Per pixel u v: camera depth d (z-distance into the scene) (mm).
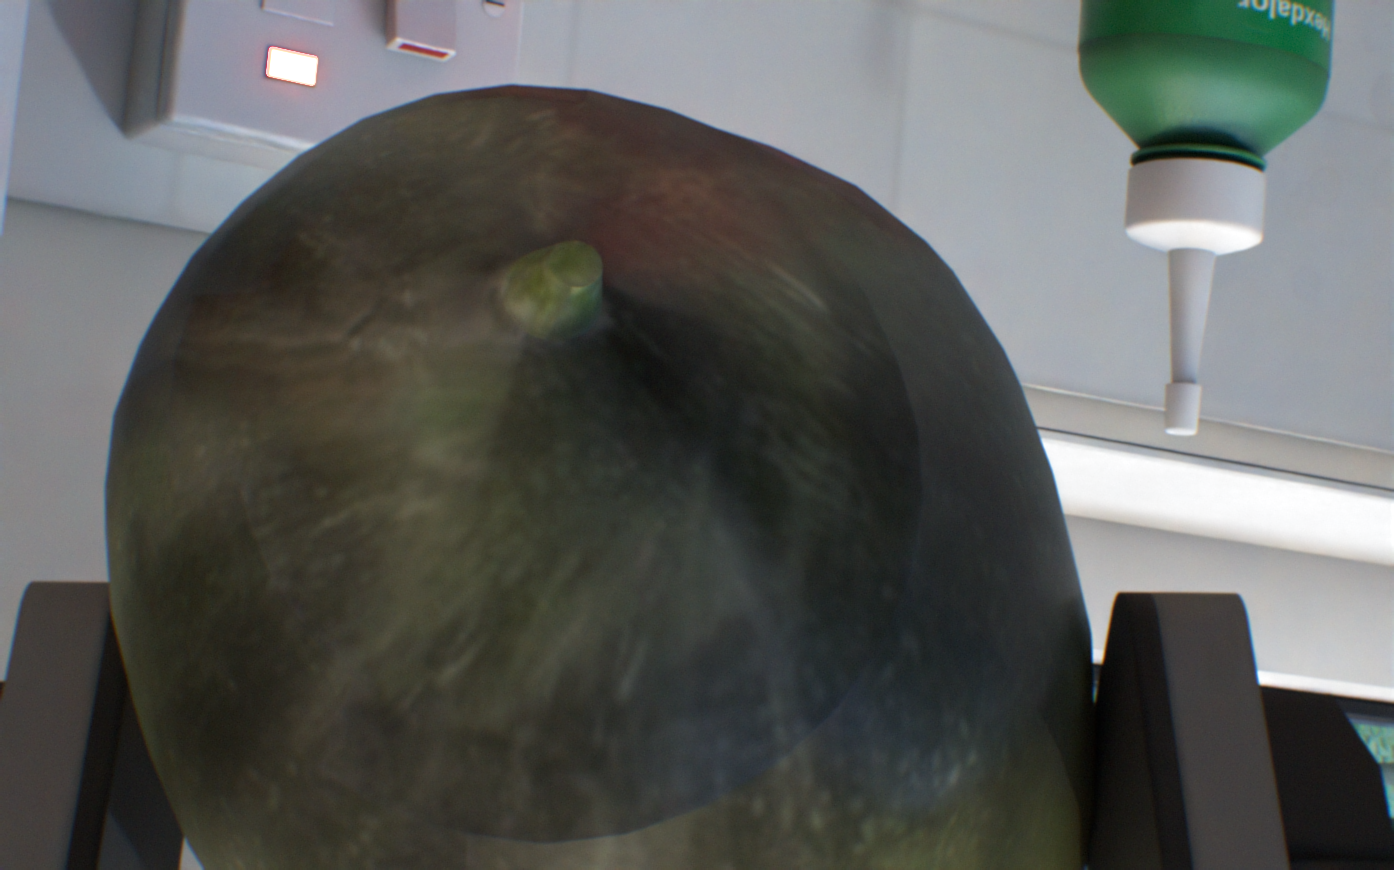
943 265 158
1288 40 742
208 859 149
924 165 805
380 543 135
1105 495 932
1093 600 993
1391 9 896
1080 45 753
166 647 144
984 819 146
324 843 138
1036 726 150
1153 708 160
